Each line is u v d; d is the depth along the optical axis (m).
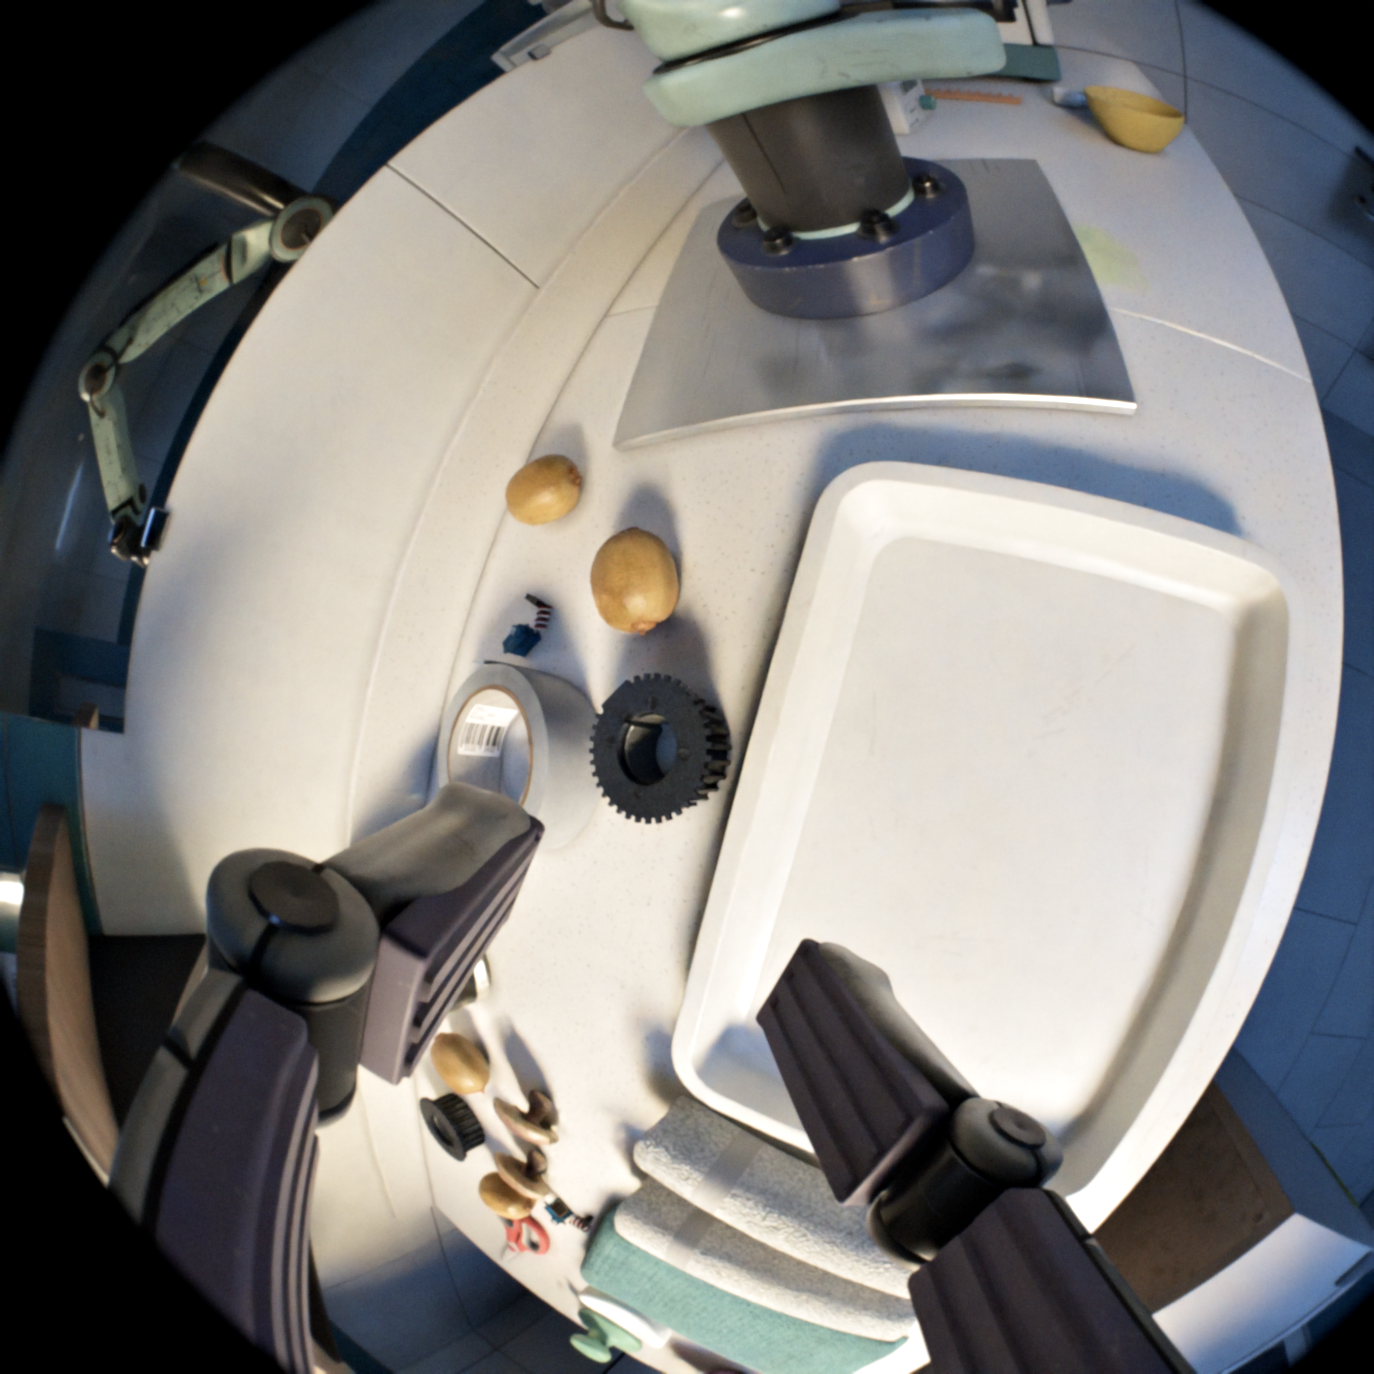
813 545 0.215
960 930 0.205
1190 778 0.175
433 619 0.322
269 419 0.159
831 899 0.226
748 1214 0.170
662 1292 0.210
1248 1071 0.506
